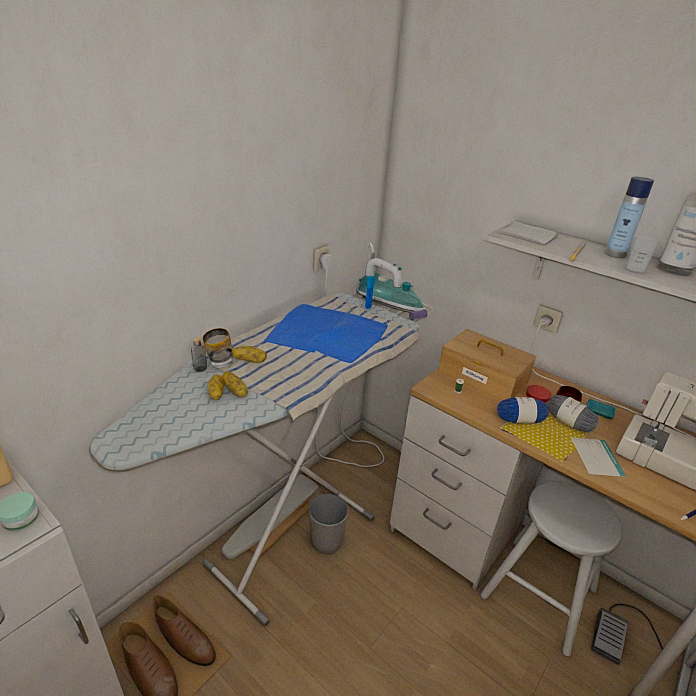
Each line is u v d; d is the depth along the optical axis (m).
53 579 1.044
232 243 1.488
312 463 2.354
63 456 1.323
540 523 1.597
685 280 1.309
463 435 1.598
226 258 1.492
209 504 1.886
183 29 1.138
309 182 1.638
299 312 1.731
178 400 1.296
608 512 1.652
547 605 1.834
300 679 1.574
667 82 1.288
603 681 1.621
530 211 1.639
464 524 1.748
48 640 1.098
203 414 1.254
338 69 1.546
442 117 1.716
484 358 1.662
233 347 1.528
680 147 1.320
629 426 1.452
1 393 1.137
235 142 1.360
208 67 1.219
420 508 1.871
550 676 1.625
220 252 1.466
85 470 1.394
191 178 1.299
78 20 0.976
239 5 1.219
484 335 1.929
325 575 1.885
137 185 1.195
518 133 1.573
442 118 1.717
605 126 1.413
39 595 1.032
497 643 1.706
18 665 1.060
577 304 1.651
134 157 1.164
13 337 1.110
